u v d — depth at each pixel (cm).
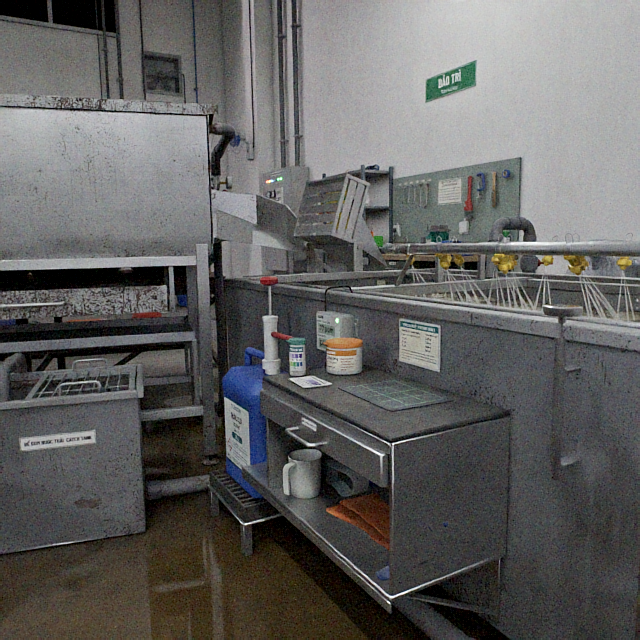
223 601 157.7
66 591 163.6
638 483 97.6
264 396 151.8
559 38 389.7
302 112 708.7
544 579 116.8
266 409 151.3
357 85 601.5
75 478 186.9
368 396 132.5
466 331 130.6
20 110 215.8
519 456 120.0
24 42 781.9
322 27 652.3
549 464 113.4
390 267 478.5
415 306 144.6
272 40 764.1
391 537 108.7
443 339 137.6
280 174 714.9
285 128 751.9
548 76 399.6
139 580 168.3
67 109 220.4
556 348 103.1
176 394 376.1
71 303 230.7
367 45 580.5
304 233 272.6
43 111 218.1
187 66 892.9
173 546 186.9
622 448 99.6
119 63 831.6
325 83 656.4
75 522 188.7
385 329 158.0
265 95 769.9
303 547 184.9
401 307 149.7
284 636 143.3
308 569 172.4
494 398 124.8
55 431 183.4
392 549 108.8
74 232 226.4
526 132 419.6
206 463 254.6
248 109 789.4
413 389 138.0
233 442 196.1
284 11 728.3
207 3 897.7
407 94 532.5
